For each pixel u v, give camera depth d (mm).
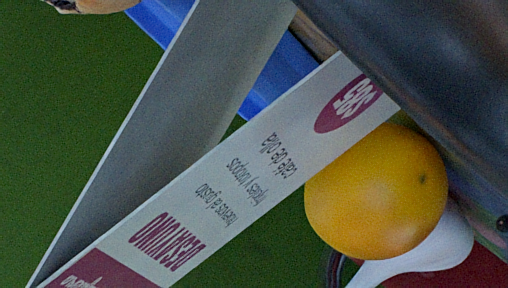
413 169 602
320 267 1168
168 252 516
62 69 1254
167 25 808
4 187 1310
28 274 1434
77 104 1303
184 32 464
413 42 356
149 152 496
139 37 1301
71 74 1268
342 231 615
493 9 342
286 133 481
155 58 1340
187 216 492
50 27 1206
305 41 649
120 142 466
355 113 511
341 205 609
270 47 555
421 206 604
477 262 1079
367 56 360
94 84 1301
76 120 1318
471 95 357
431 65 358
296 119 474
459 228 684
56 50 1231
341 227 614
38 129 1287
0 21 1157
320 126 498
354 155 608
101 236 458
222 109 543
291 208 1745
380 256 623
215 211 508
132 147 478
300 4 355
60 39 1225
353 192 605
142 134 480
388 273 705
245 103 802
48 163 1333
